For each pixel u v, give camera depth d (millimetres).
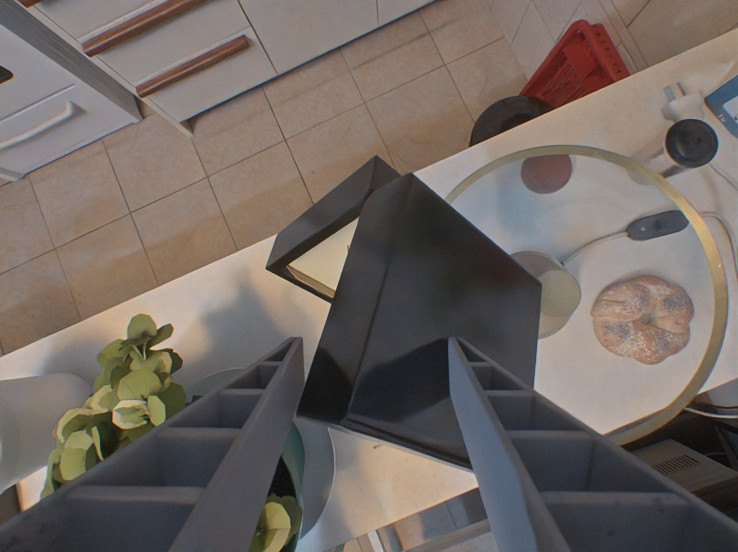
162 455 76
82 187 1420
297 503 301
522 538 61
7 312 1405
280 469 323
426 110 1346
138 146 1416
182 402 270
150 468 74
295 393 116
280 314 432
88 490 61
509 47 1341
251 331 433
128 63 1002
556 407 83
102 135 1406
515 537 64
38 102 1163
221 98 1275
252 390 92
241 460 71
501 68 1338
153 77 1078
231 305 437
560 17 1046
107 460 67
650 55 836
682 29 746
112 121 1355
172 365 313
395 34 1375
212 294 439
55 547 59
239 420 92
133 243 1389
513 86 1330
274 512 252
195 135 1403
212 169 1388
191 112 1278
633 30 849
